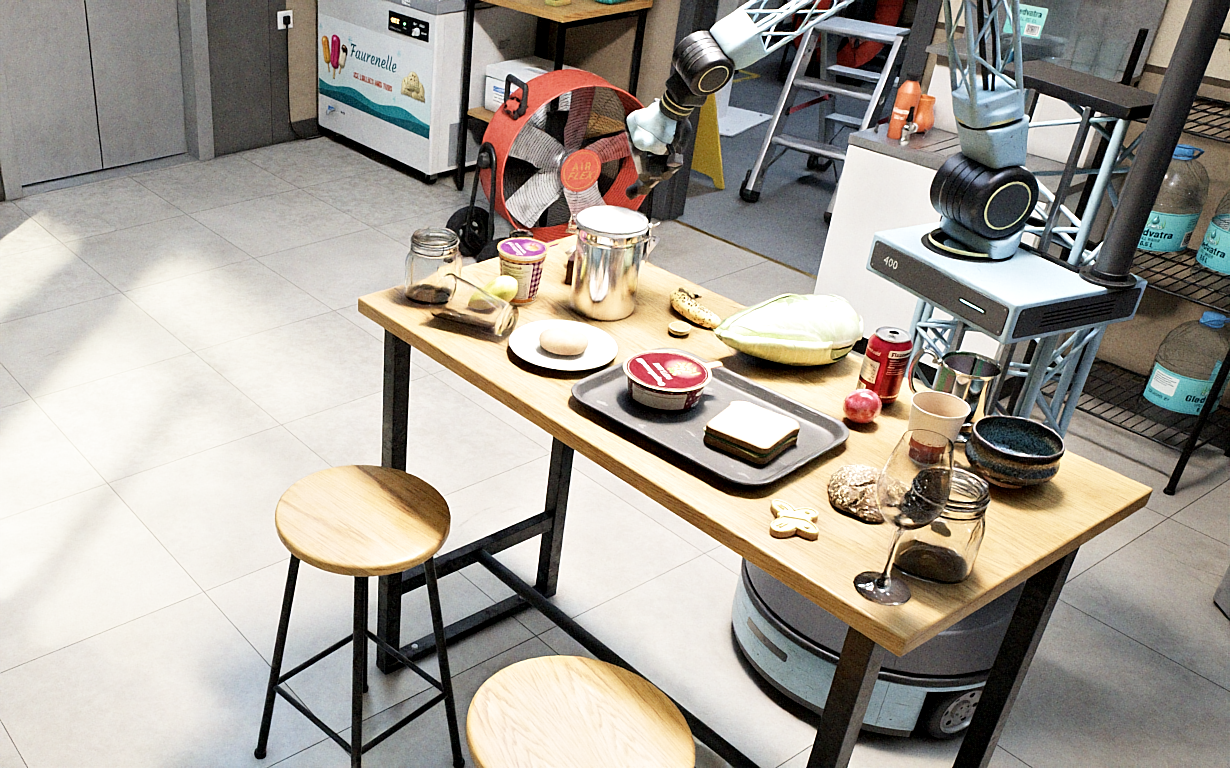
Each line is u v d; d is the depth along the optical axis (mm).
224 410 3815
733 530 1651
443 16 5118
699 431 1869
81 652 2842
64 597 3019
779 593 2608
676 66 2047
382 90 5591
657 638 2869
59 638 2886
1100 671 2759
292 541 2119
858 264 3949
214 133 5907
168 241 5028
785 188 5517
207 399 3877
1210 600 2973
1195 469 3479
